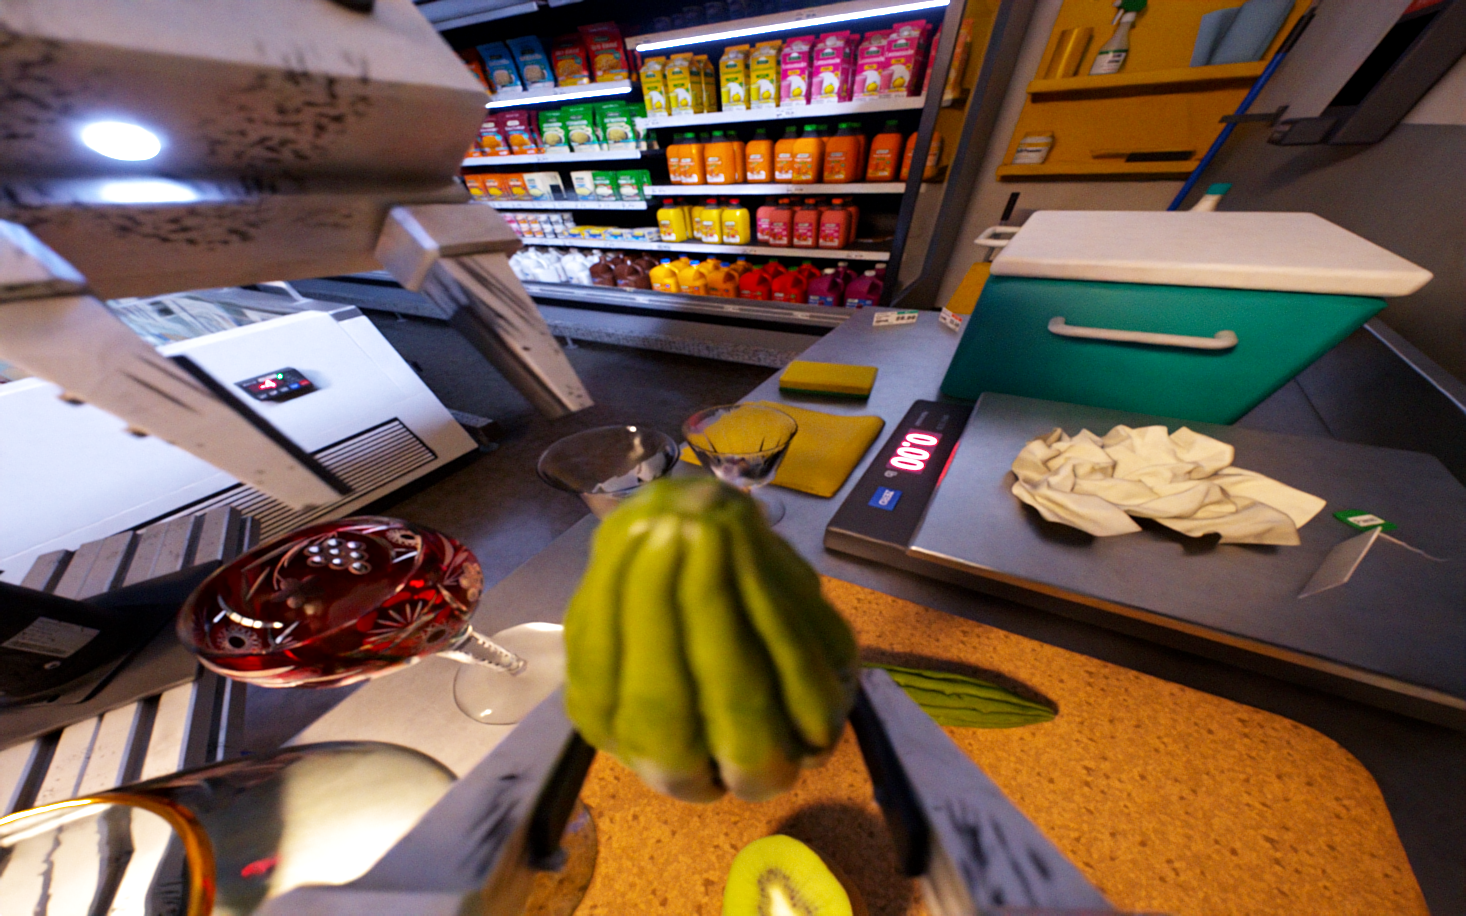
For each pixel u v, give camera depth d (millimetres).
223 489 1131
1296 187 939
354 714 283
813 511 416
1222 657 271
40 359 50
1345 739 247
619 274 2434
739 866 199
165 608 308
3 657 241
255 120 54
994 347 501
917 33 1434
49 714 254
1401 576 263
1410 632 235
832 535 347
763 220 2136
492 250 83
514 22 1932
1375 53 747
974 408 446
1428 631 235
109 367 53
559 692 74
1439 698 214
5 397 821
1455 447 353
